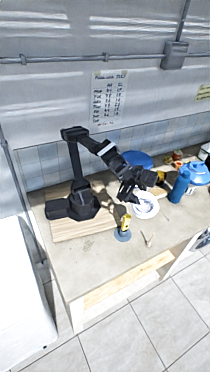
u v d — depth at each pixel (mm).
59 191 1177
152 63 1024
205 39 1085
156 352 1389
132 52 935
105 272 869
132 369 1315
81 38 797
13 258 931
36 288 848
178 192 1132
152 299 1632
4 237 1004
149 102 1184
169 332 1479
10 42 700
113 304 1540
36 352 1297
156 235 1028
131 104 1130
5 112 839
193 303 1636
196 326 1520
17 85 796
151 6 845
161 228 1062
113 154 621
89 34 801
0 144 887
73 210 1055
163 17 899
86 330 1447
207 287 1738
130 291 1616
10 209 1205
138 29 880
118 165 633
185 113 1410
